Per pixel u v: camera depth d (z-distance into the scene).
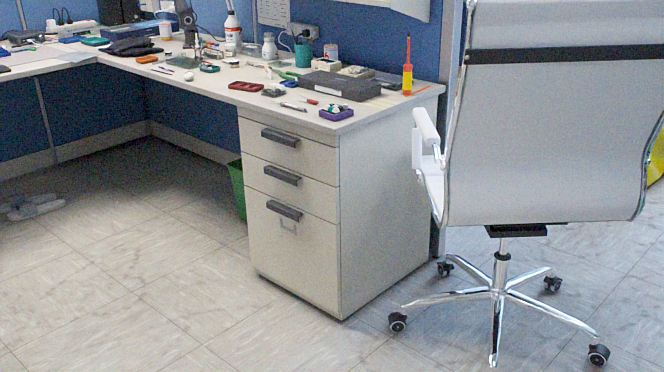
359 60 2.418
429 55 2.183
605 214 1.635
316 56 2.540
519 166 1.588
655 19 1.319
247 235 2.697
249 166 2.164
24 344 2.069
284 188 2.066
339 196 1.915
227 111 3.152
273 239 2.212
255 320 2.159
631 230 2.666
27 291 2.348
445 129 2.240
